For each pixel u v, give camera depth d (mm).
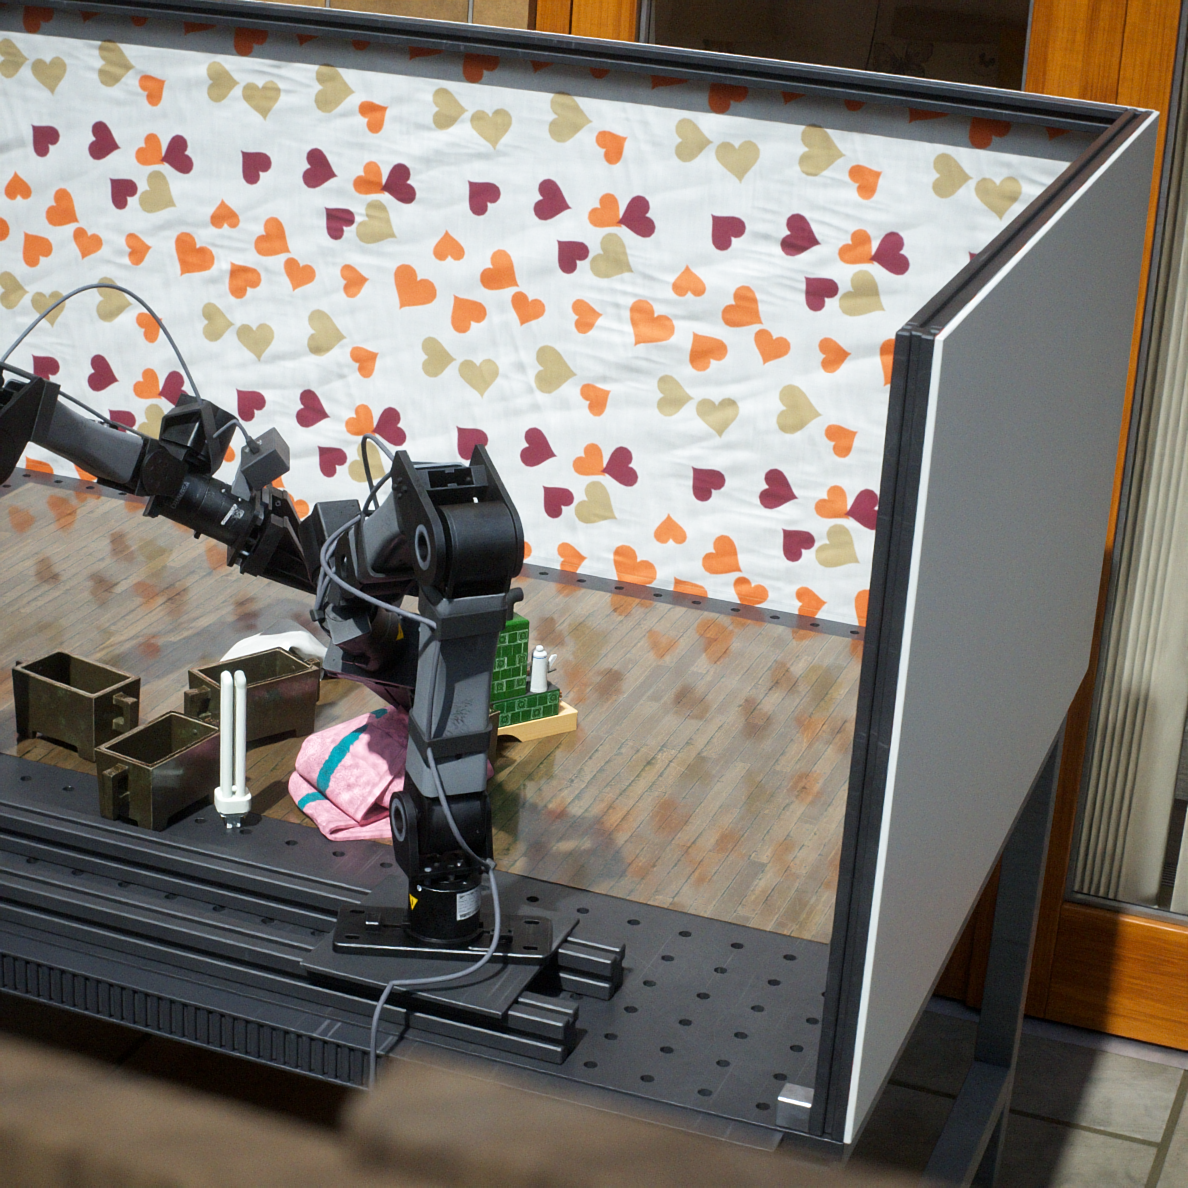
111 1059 3504
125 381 3411
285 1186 210
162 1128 217
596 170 3085
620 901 2437
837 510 3114
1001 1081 3169
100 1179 214
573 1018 2162
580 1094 2116
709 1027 2226
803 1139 2075
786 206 3016
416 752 2181
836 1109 2056
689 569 3207
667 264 3091
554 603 3154
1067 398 2488
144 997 2233
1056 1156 3421
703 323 3099
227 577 3167
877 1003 2059
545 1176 207
